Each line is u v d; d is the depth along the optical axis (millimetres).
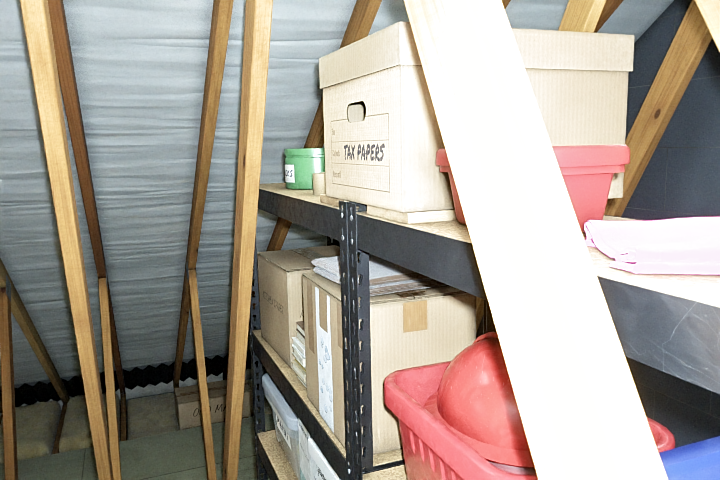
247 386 4222
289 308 1505
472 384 790
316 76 1953
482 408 767
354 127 928
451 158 509
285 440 1703
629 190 1864
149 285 3108
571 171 620
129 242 2653
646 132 1773
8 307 2600
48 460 3597
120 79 1764
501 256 452
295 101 2040
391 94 795
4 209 2213
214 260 3028
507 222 441
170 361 4410
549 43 837
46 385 4161
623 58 888
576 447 390
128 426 4103
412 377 960
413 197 795
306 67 1901
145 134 2014
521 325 435
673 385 2157
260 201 1577
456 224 780
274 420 1809
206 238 2795
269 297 1671
